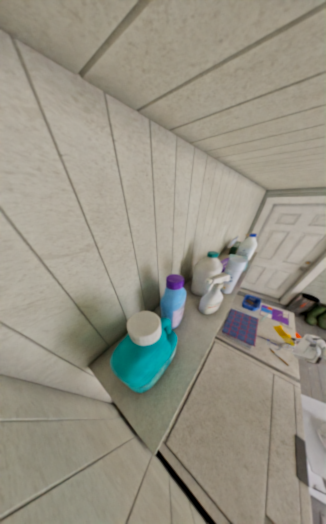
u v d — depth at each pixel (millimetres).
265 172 632
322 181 977
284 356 876
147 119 212
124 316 396
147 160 242
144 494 267
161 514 262
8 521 98
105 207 219
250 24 101
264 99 176
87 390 408
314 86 157
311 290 1971
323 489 834
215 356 877
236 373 788
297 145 326
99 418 372
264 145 323
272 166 523
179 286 345
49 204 164
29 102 124
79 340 297
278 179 848
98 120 167
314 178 833
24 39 108
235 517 429
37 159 142
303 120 224
